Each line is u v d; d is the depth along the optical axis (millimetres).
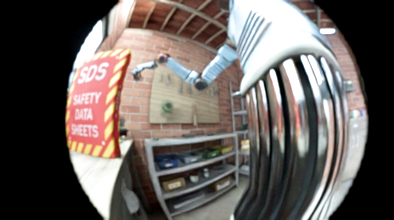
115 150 145
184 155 981
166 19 767
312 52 53
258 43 133
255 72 136
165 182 670
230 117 1769
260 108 144
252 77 148
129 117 716
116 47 509
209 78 532
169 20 853
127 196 109
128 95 711
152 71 902
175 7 602
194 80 577
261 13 87
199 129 1294
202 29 1172
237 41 222
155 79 904
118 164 117
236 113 1706
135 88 769
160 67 944
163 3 437
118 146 167
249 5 102
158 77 929
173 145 1021
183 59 1201
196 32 1265
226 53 391
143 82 832
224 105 1688
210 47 1700
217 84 1626
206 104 1379
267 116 131
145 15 551
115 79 149
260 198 122
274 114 110
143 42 772
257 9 88
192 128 1218
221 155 1148
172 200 761
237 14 165
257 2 79
